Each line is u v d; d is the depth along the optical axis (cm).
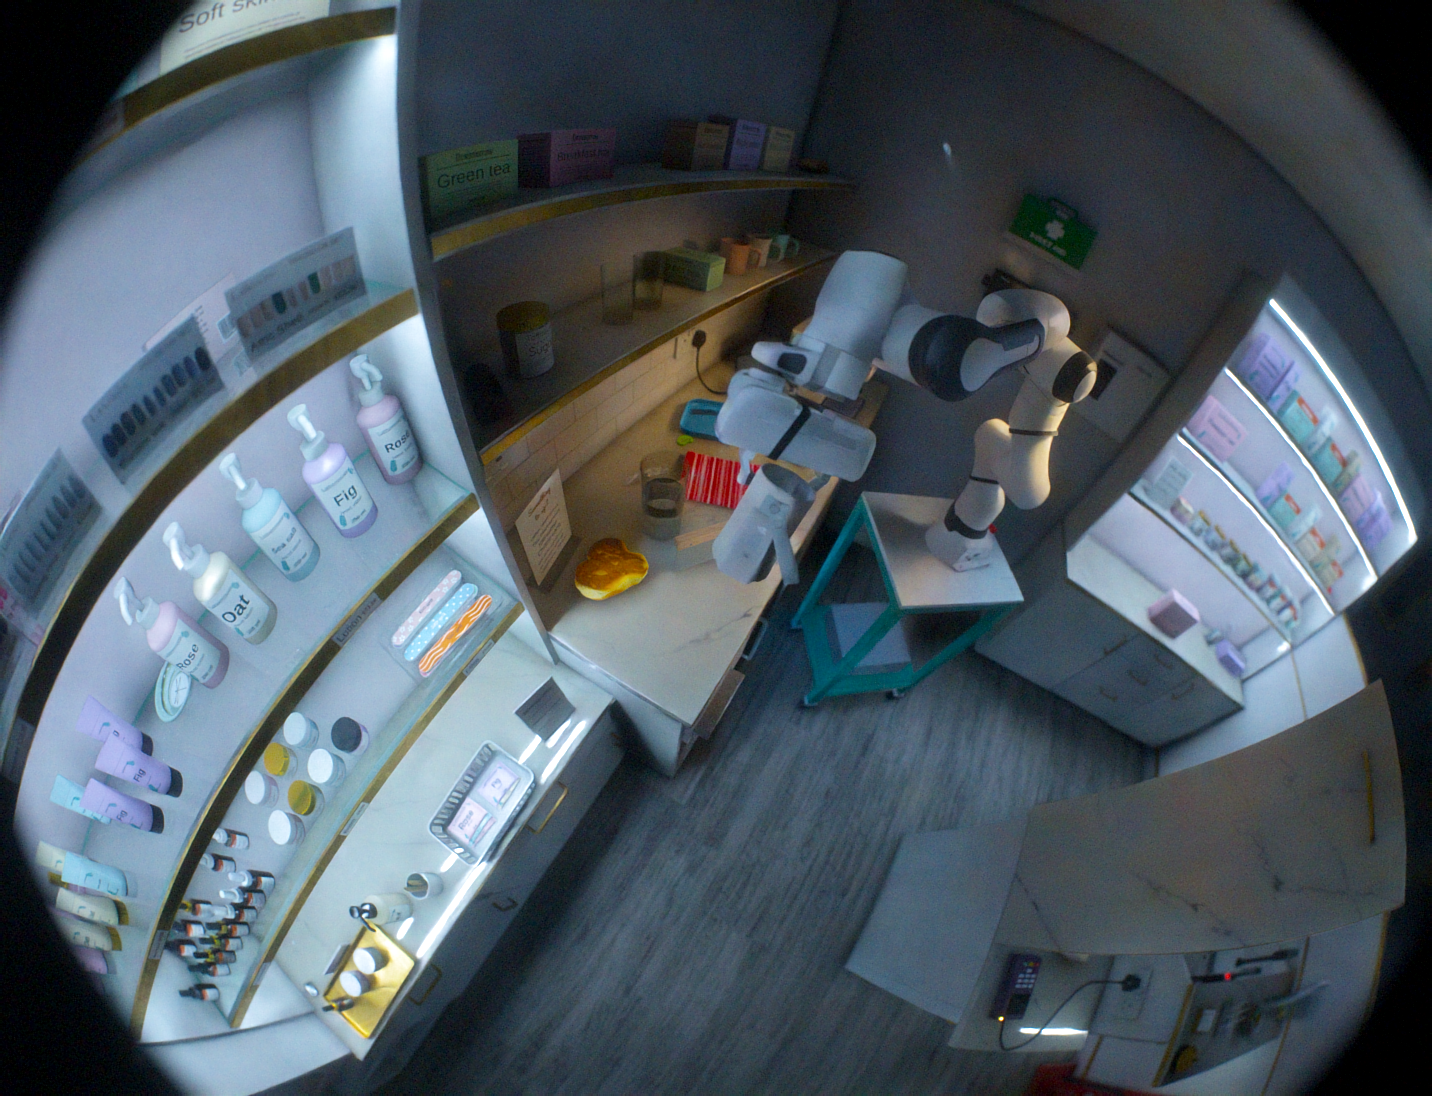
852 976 110.1
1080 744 179.5
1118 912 44.6
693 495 107.6
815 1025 96.6
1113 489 128.2
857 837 144.7
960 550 109.8
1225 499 109.1
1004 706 187.9
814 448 52.2
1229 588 126.4
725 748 159.1
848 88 88.2
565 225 61.8
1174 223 66.9
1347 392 41.1
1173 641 132.4
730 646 87.7
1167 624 131.5
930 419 167.0
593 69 40.3
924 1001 69.2
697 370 133.7
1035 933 57.8
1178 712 147.0
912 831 147.9
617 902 117.6
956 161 93.7
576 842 127.6
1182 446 111.1
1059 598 149.7
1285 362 58.8
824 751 164.3
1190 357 91.5
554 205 36.6
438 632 62.0
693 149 56.1
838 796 153.9
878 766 163.3
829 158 110.8
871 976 95.8
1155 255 78.5
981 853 96.6
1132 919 40.7
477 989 83.7
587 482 106.6
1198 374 86.7
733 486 112.6
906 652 160.7
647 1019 91.8
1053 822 76.8
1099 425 122.6
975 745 173.9
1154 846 47.7
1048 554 163.6
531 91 36.1
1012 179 89.1
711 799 146.5
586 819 133.4
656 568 95.4
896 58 73.6
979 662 200.9
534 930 104.4
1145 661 142.8
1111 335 100.6
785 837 141.8
